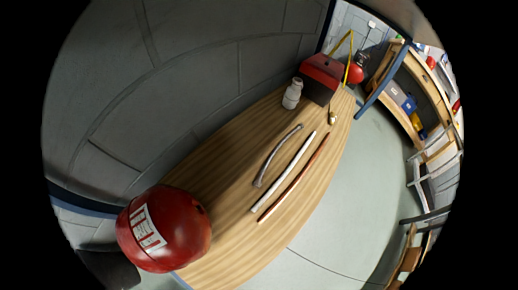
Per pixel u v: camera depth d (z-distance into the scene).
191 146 0.416
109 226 0.155
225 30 0.216
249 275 0.192
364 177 0.510
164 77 0.193
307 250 0.335
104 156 0.135
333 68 0.466
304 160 0.398
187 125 0.340
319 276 0.237
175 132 0.316
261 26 0.273
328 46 0.929
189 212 0.173
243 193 0.335
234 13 0.189
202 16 0.151
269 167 0.381
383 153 0.603
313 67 0.435
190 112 0.319
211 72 0.285
